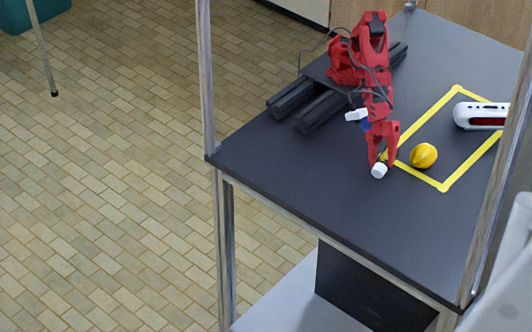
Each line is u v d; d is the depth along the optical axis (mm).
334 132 1861
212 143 1779
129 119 3240
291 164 1780
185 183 2969
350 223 1650
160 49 3604
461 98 1960
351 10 3383
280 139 1842
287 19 3793
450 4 3023
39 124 3213
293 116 1903
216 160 1788
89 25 3747
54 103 3314
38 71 3478
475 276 1436
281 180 1742
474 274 1420
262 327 2220
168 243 2751
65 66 3505
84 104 3310
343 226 1643
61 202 2892
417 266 1566
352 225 1646
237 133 1856
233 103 3320
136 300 2570
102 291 2596
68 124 3214
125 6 3871
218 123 3225
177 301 2569
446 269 1561
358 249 1606
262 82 3428
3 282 2618
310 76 1943
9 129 3189
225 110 3286
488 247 1603
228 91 3380
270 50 3604
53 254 2710
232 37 3678
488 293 517
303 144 1830
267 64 3525
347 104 1939
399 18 2223
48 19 3773
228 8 3862
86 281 2625
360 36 1723
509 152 1217
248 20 3785
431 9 3096
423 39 2148
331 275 2202
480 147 1826
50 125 3209
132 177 2991
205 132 1756
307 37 3683
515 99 1157
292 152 1809
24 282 2619
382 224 1648
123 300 2570
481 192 1719
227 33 3702
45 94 3358
